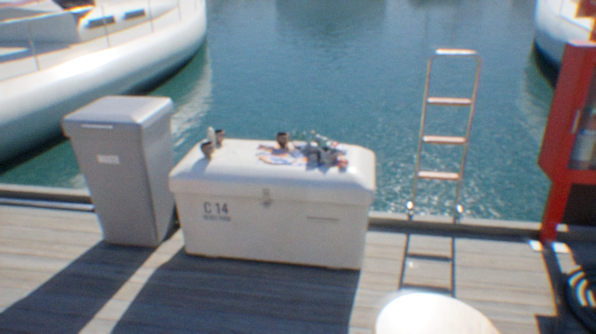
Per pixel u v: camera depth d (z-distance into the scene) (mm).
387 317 1373
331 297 2393
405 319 1364
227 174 2443
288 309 2315
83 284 2518
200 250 2694
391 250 2774
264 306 2338
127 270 2629
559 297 2303
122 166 2539
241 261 2693
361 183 2328
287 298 2391
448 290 2430
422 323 1348
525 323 2201
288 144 2628
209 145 2508
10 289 2487
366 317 2255
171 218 2977
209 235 2629
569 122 2238
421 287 2456
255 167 2451
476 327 1330
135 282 2529
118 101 2695
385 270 2595
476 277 2526
